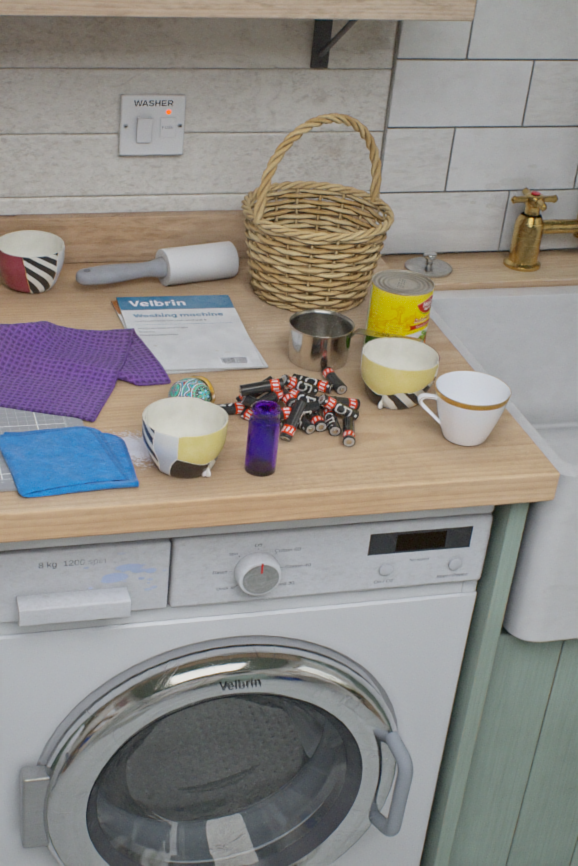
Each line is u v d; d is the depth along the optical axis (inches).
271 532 64.59
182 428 62.68
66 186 77.80
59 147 76.53
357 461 63.35
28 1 62.30
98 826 70.58
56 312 73.93
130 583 64.00
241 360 70.35
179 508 59.80
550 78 80.68
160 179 78.90
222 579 65.16
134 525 59.71
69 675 66.22
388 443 64.92
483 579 69.61
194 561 64.21
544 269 84.64
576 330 84.31
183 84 76.32
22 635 64.40
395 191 82.15
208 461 60.57
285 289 75.13
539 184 84.19
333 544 65.63
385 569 66.99
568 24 79.19
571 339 84.56
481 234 85.06
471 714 72.87
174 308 74.86
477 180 83.05
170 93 76.41
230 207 80.82
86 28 73.49
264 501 60.67
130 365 68.87
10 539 58.57
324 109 79.02
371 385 67.05
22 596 62.88
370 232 73.43
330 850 74.45
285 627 67.86
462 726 73.40
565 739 77.13
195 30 74.91
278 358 71.34
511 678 73.57
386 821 73.17
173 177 79.02
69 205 78.43
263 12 65.08
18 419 64.02
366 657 70.19
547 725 76.18
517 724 75.56
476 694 72.17
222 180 79.82
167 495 59.83
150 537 63.01
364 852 78.04
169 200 79.70
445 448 64.91
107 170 77.87
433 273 82.31
